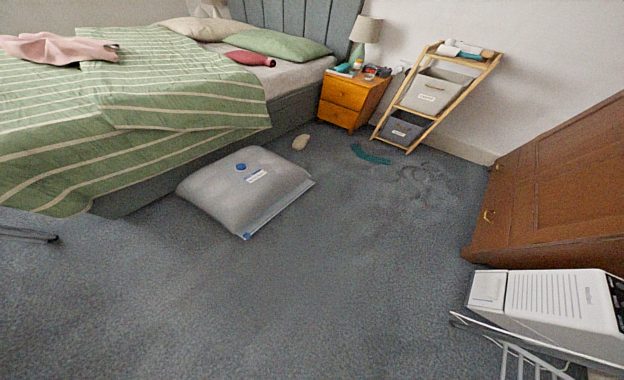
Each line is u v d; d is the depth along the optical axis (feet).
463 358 2.418
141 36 3.824
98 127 2.133
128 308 2.437
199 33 4.219
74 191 2.225
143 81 2.548
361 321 2.577
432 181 4.569
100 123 2.143
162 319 2.396
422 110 4.113
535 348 1.746
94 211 2.693
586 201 2.175
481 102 4.175
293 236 3.301
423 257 3.268
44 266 2.657
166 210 3.404
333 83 4.420
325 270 2.974
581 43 2.943
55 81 2.555
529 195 2.942
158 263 2.818
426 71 4.146
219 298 2.600
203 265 2.858
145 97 2.322
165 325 2.361
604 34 2.783
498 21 3.207
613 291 1.717
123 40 3.566
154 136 2.562
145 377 2.060
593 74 3.104
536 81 3.499
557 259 2.258
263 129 3.911
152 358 2.160
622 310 1.614
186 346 2.252
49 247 2.824
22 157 1.805
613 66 2.947
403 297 2.823
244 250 3.063
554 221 2.311
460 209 4.065
